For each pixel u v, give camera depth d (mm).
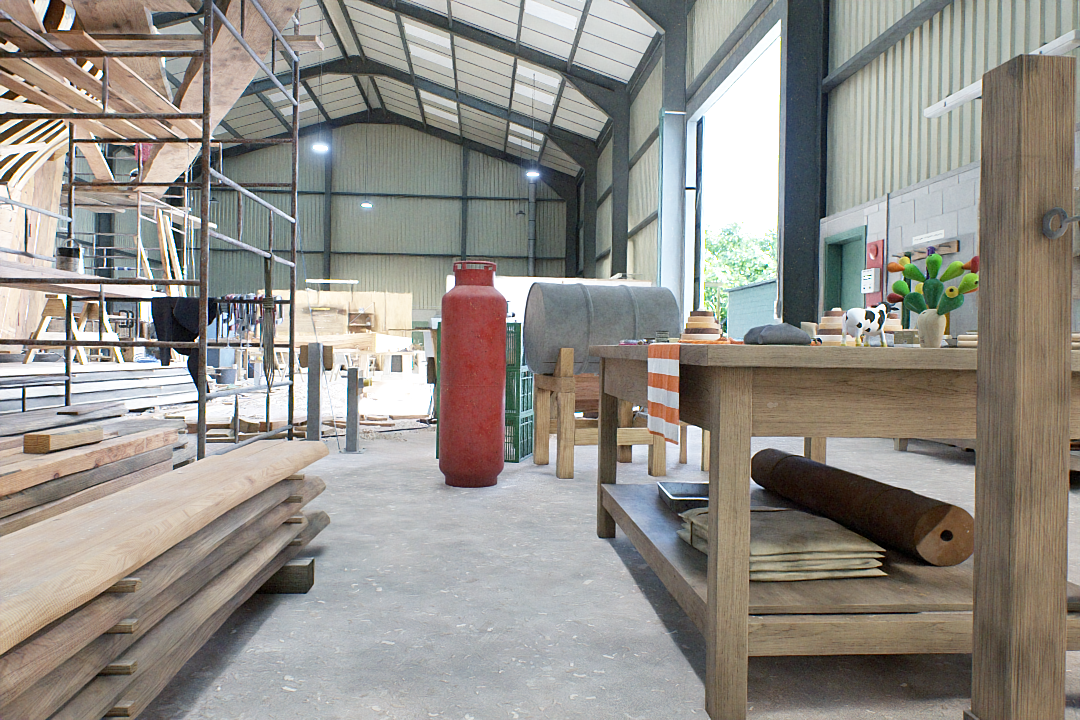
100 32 5861
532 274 33448
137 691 1466
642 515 2618
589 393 7709
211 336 16820
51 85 4866
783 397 1652
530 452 5656
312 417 6148
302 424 7392
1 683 1031
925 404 1677
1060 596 1271
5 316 9712
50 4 6424
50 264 10965
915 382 1675
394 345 12025
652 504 2807
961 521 2051
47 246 10882
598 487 3260
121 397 8056
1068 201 1271
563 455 4675
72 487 2577
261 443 2848
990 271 1328
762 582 1880
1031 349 1266
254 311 5975
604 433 3226
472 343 4296
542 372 4906
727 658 1632
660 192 15814
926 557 2040
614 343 4814
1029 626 1267
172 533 1593
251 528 2156
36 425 4651
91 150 9630
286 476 2426
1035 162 1266
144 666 1453
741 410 1633
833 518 2534
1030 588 1267
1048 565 1270
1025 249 1265
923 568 2026
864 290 8114
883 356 1615
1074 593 1833
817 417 1658
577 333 4739
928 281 1770
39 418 4809
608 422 3227
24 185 10069
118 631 1340
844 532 2020
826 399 1660
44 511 2408
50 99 5160
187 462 4732
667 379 1884
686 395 1938
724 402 1630
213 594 1827
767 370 1650
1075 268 5320
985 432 1334
